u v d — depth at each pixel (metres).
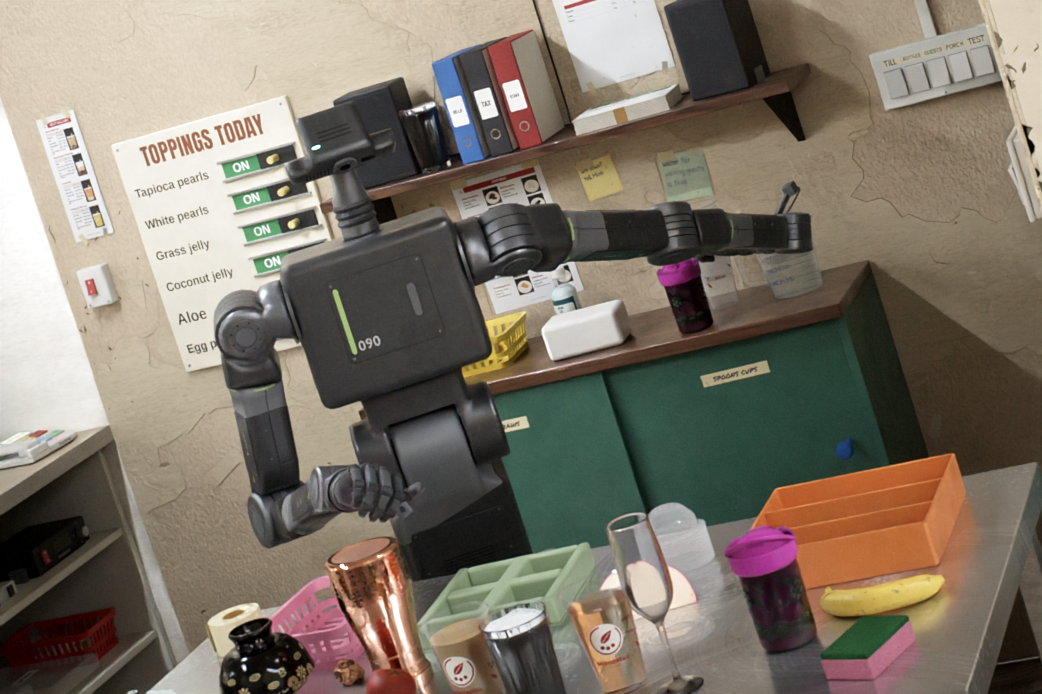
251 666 2.829
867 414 4.069
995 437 4.316
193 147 4.766
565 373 4.235
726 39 4.194
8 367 5.028
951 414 4.337
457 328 3.429
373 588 2.760
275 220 4.730
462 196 4.595
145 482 4.956
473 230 3.454
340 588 2.771
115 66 4.812
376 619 2.766
